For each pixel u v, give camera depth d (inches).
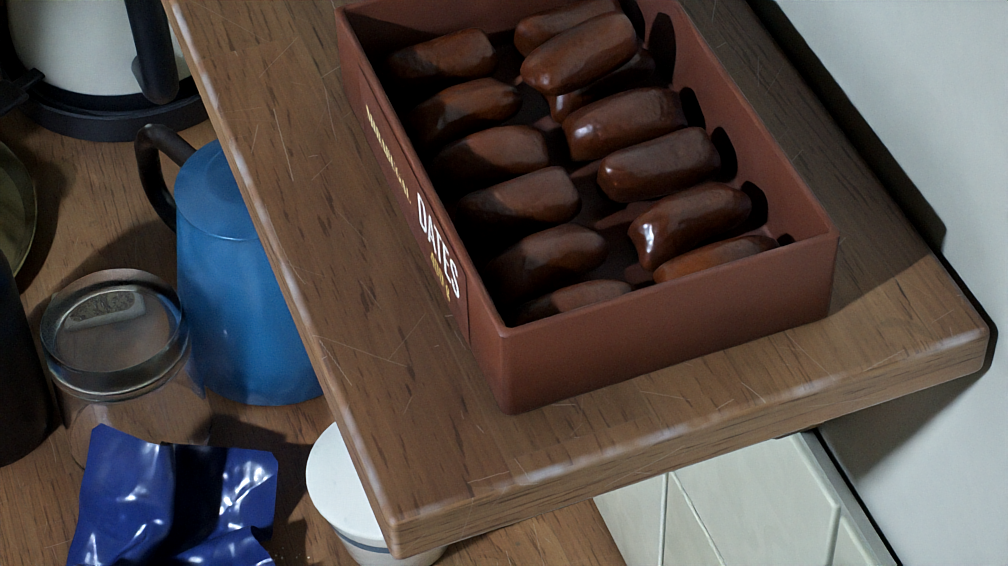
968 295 23.38
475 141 23.75
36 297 47.06
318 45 26.48
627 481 22.09
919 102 23.17
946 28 22.01
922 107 23.13
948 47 22.10
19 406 42.70
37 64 50.22
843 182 24.43
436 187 23.85
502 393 21.69
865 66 24.30
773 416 22.26
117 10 48.42
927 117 23.08
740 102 23.43
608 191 23.67
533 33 25.25
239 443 43.84
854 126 25.11
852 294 23.13
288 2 27.13
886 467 27.31
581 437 21.75
